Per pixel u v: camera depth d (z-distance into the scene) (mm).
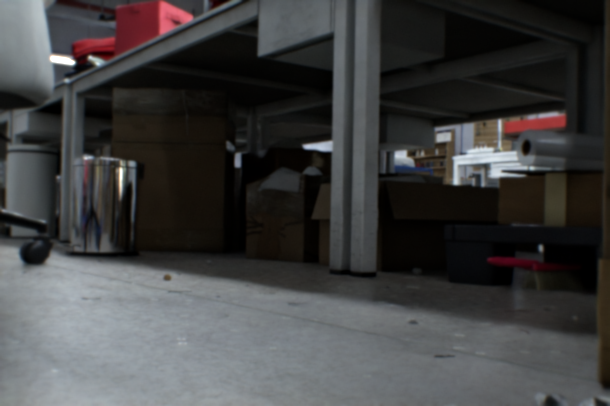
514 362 730
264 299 1270
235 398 558
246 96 4115
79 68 4203
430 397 575
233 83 3733
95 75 3514
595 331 960
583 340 881
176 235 3048
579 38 2485
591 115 2526
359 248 1831
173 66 3300
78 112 3768
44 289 1365
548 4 2300
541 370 692
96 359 701
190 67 3354
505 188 1665
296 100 4074
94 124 4733
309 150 3369
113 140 3055
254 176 3495
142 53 3038
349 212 1912
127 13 3381
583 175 1527
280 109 4207
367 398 567
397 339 860
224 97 3065
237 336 858
